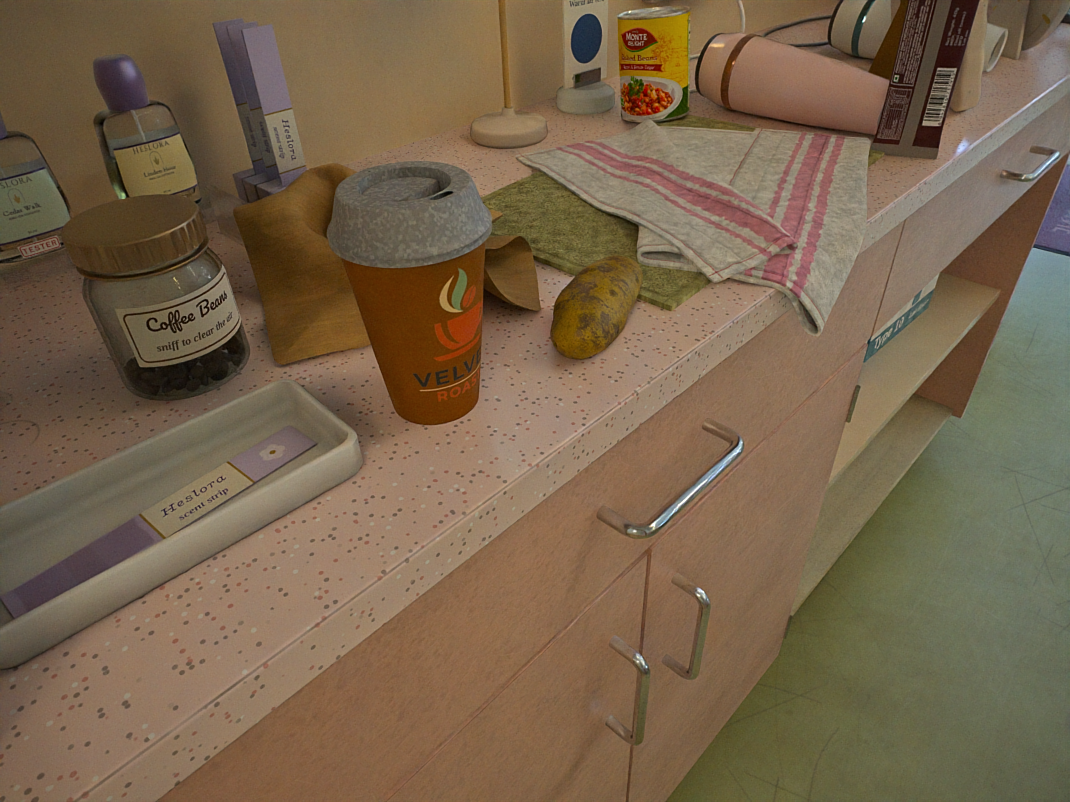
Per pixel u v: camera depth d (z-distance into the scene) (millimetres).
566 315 418
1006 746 1080
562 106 832
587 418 385
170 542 296
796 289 492
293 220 481
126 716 258
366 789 393
